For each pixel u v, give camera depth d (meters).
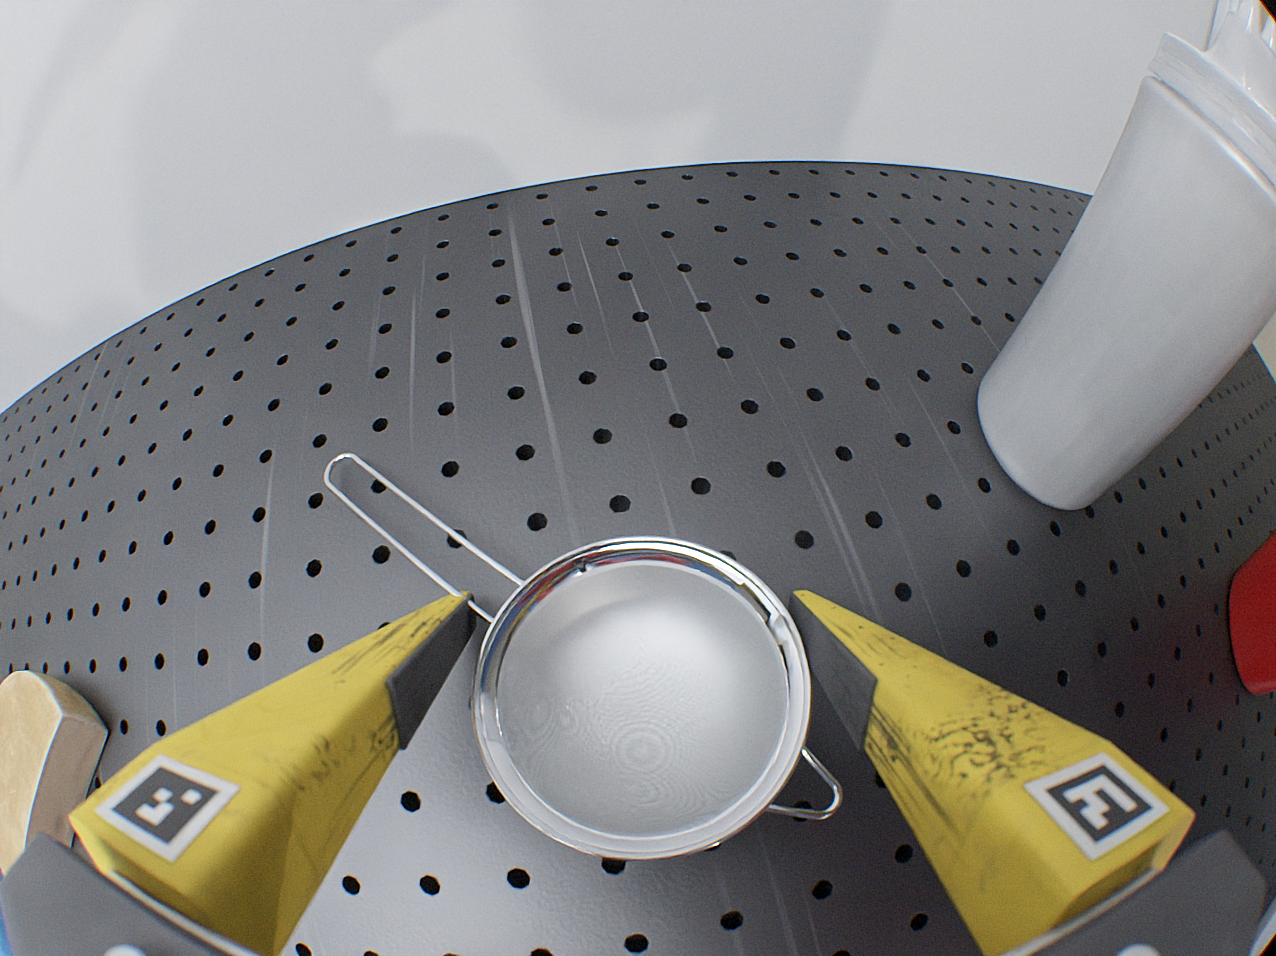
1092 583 0.146
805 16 0.187
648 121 0.235
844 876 0.110
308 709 0.069
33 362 0.197
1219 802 0.088
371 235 0.240
